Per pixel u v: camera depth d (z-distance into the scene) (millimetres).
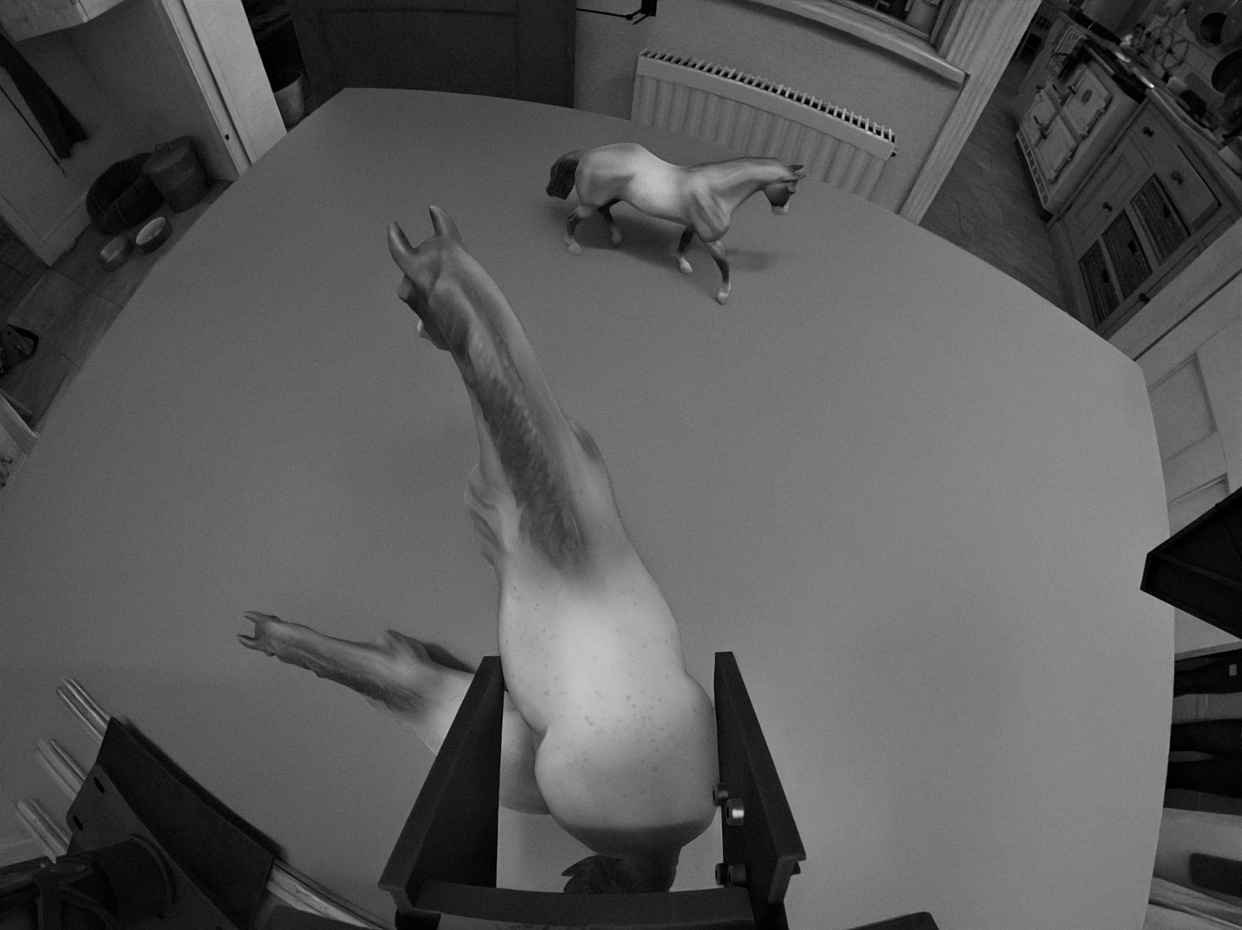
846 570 391
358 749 319
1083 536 411
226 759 300
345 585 367
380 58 960
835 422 444
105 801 237
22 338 1304
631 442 425
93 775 243
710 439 430
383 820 299
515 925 59
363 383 436
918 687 353
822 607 378
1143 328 893
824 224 553
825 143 843
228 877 240
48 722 278
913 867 290
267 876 248
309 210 531
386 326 461
